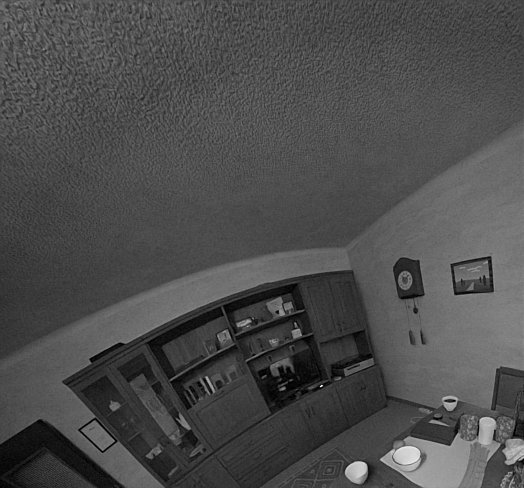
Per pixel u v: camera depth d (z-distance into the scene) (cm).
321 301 165.0
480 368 164.9
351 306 190.1
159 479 111.8
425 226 98.9
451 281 126.0
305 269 156.5
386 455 81.3
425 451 78.4
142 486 114.9
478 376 172.1
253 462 183.5
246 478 183.4
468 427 73.1
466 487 59.3
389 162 46.3
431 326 175.4
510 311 109.3
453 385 203.8
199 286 94.2
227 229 60.7
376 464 78.2
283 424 193.8
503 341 130.6
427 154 41.3
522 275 83.5
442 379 210.8
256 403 169.8
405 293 155.9
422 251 120.0
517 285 91.3
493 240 78.1
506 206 55.2
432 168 51.7
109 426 65.7
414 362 227.4
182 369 104.4
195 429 130.4
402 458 74.8
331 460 214.2
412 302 170.5
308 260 151.8
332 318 184.0
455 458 71.7
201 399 131.9
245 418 166.7
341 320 191.6
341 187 61.6
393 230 117.7
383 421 260.6
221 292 112.3
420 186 69.2
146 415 89.4
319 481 190.2
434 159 44.6
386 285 176.0
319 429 228.9
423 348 202.8
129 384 70.8
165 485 117.9
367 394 256.7
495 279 99.7
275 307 152.6
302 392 213.7
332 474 194.9
